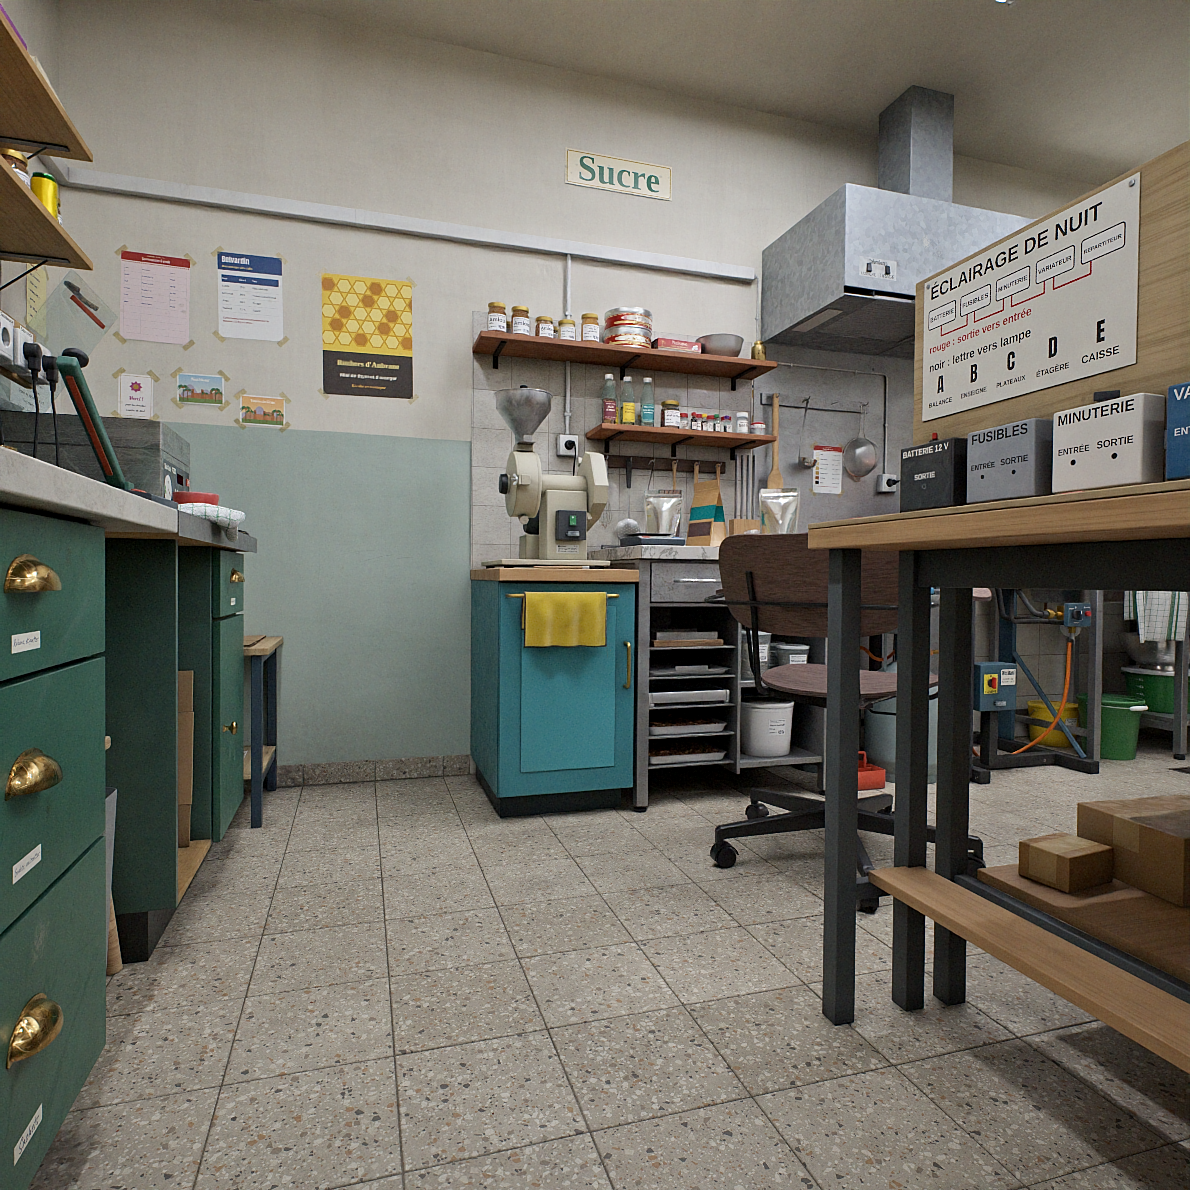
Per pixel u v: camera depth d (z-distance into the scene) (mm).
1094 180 3844
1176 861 1206
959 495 1267
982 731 3015
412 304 2881
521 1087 1151
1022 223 2979
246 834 2265
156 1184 961
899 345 3347
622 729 2487
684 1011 1357
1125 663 4002
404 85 2856
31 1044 767
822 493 3426
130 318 2599
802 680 2140
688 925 1695
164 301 2629
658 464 3166
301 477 2775
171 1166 991
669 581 2520
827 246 2845
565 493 2604
